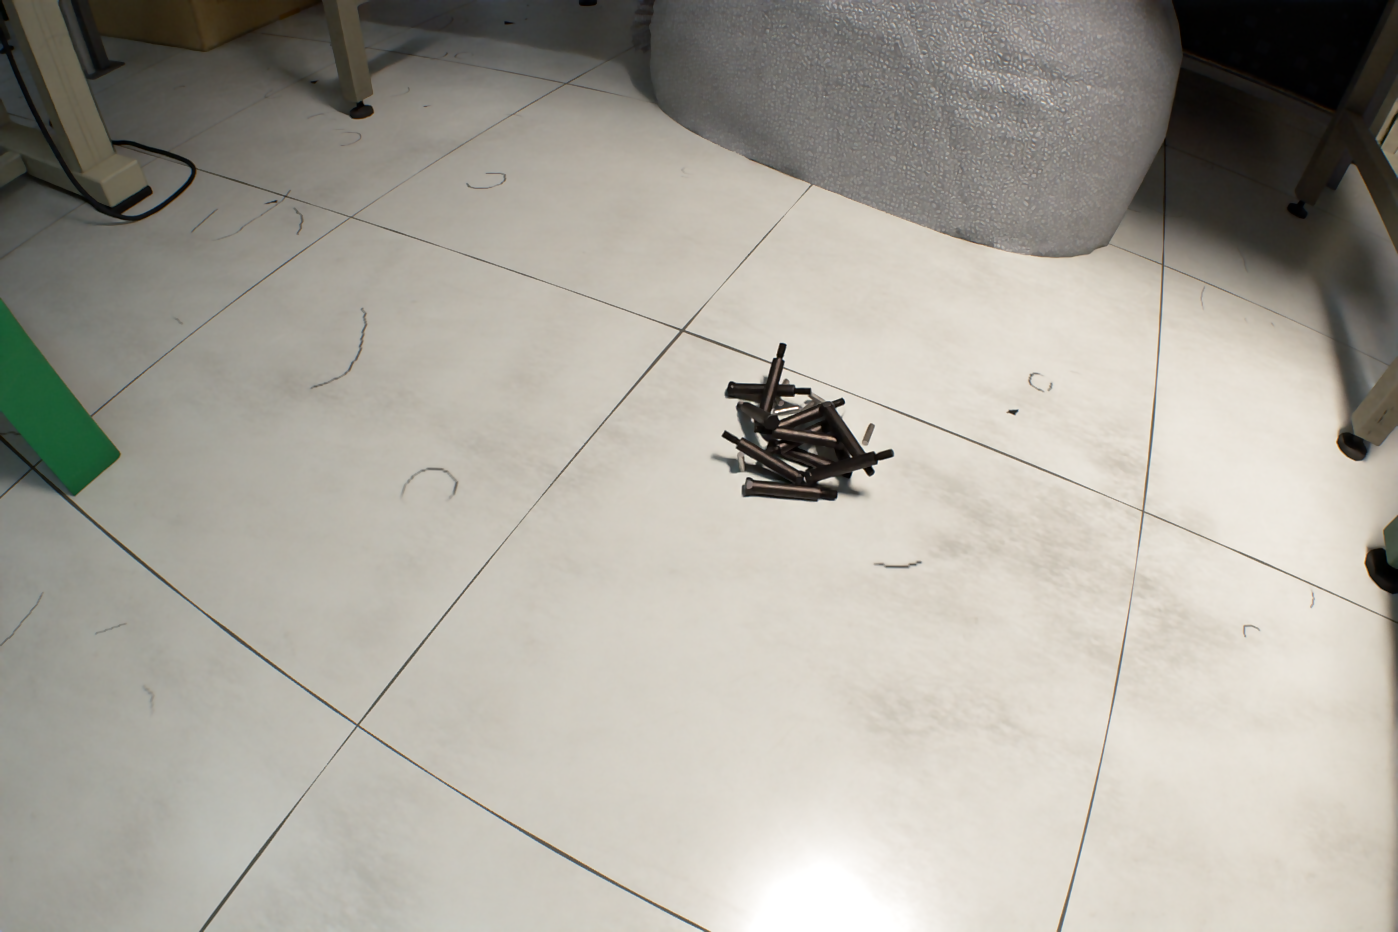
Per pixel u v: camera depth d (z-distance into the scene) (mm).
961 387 629
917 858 384
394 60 1050
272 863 354
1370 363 718
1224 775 416
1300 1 893
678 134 898
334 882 353
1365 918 350
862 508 540
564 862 374
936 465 570
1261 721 440
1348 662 470
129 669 415
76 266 689
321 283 675
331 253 707
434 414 573
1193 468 588
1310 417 645
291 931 333
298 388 583
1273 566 525
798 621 478
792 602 487
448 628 458
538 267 702
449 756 406
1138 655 471
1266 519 556
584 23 1169
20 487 496
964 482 561
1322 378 688
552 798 396
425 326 639
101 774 369
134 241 720
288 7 1212
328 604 461
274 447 542
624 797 399
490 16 1190
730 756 419
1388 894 358
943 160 733
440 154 845
